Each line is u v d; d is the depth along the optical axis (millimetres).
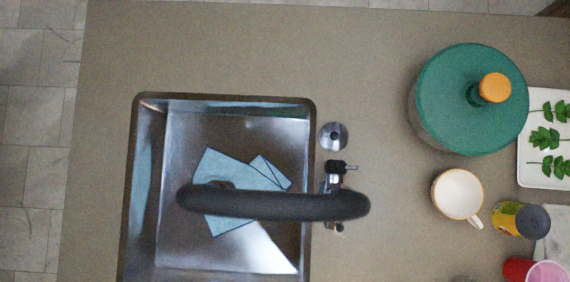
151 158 1023
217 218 1084
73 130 923
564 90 891
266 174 1093
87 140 920
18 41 1901
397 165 897
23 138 1843
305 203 363
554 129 890
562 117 886
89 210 900
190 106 1020
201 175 1097
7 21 1915
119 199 902
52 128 1845
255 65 932
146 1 957
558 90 891
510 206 822
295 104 923
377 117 911
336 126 905
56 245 1780
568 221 869
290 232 1078
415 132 905
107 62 941
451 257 870
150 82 933
